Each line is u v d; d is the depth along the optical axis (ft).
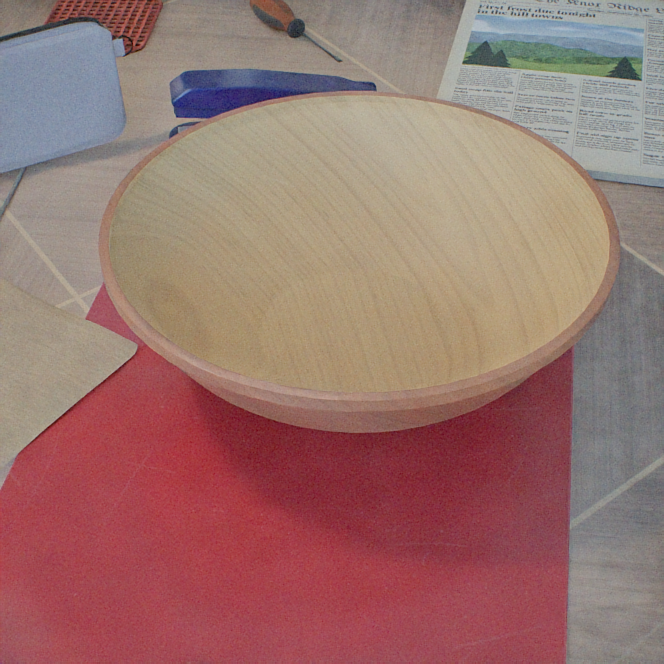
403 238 2.615
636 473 2.208
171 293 2.372
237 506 2.144
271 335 2.443
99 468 2.216
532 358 1.968
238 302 2.475
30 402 2.348
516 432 2.280
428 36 3.529
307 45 3.490
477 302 2.469
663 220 2.816
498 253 2.511
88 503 2.151
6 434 2.283
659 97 3.191
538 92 3.214
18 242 2.766
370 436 2.275
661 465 2.223
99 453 2.245
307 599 1.989
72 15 3.655
